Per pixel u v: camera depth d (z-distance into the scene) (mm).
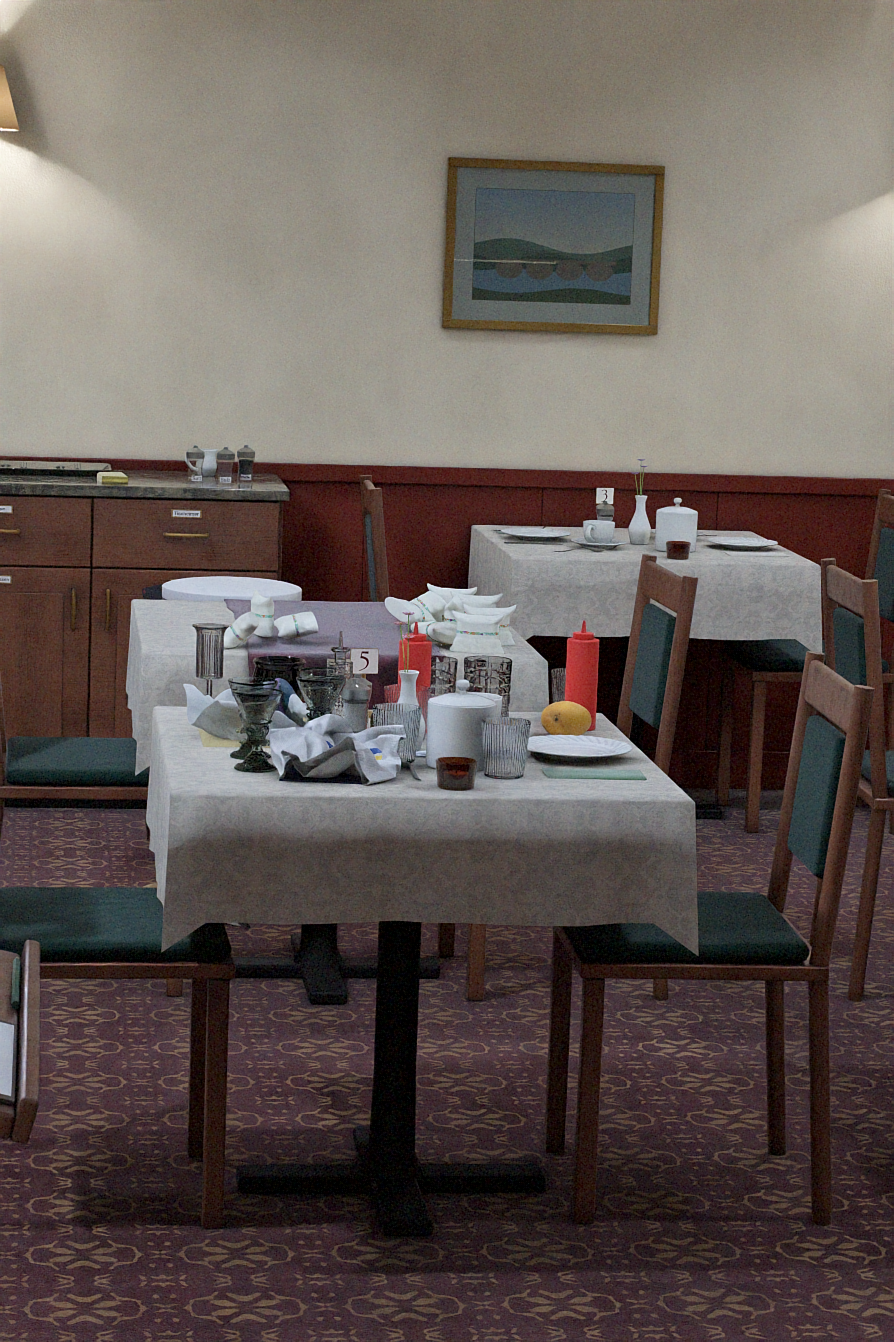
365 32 8566
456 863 4781
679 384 8828
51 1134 5494
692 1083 5965
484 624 6278
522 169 8668
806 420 8890
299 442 8717
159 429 8663
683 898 4830
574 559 8022
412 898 4779
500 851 4788
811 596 8107
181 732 5242
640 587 6832
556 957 5434
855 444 8919
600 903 4819
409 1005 5195
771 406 8871
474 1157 5453
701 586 8069
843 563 8969
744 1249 5023
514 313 8727
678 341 8808
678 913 4832
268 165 8588
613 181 8705
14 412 8605
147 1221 5050
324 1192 5220
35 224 8534
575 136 8682
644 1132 5638
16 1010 2723
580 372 8787
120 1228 5011
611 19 8645
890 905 7571
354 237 8649
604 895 4819
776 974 5076
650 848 4817
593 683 5396
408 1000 5193
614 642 8919
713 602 8079
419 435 8757
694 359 8822
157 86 8518
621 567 8035
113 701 8280
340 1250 4946
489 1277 4847
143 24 8488
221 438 8688
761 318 8828
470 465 8788
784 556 8252
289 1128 5582
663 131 8711
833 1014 6519
